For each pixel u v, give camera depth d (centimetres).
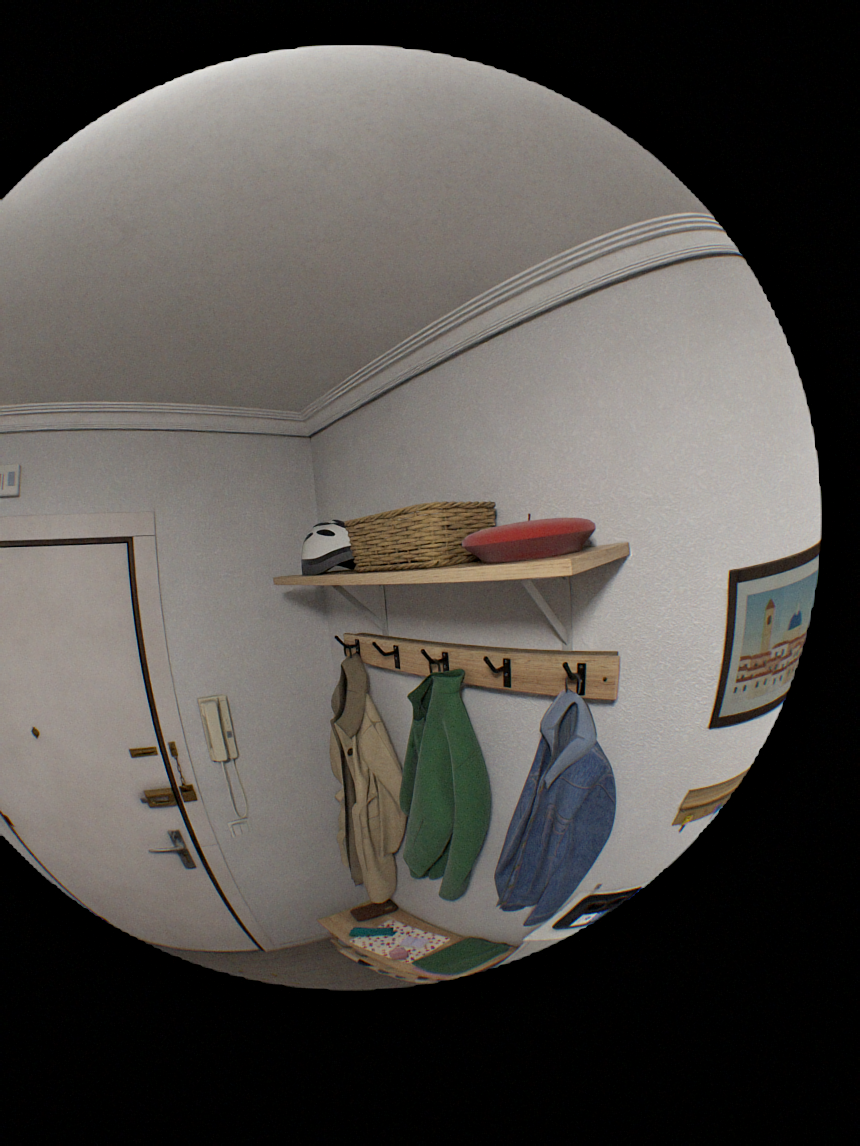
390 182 43.5
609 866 46.6
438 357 93.5
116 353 79.2
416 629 107.4
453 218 51.6
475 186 43.2
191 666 115.5
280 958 84.6
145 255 50.7
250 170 38.0
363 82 21.9
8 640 83.1
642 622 58.1
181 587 117.8
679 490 52.3
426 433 102.7
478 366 87.8
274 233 53.2
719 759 34.1
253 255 58.0
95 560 104.1
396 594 113.8
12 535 88.1
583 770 53.6
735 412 40.2
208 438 128.6
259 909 102.8
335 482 137.2
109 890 69.2
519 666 74.3
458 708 81.3
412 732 91.2
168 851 89.0
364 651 116.6
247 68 14.8
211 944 79.1
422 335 91.3
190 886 92.4
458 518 74.1
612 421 62.7
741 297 29.5
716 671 42.6
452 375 94.4
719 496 45.2
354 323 85.4
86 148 19.2
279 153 35.6
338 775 122.1
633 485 60.2
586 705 58.7
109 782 91.4
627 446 60.6
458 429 94.1
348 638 123.1
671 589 53.5
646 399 56.2
